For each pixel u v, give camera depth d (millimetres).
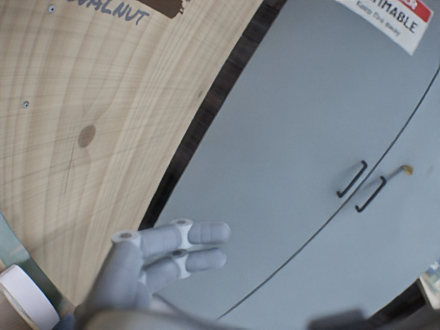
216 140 662
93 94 263
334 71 519
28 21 125
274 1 955
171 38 330
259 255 716
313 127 571
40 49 156
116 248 94
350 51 493
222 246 750
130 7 219
